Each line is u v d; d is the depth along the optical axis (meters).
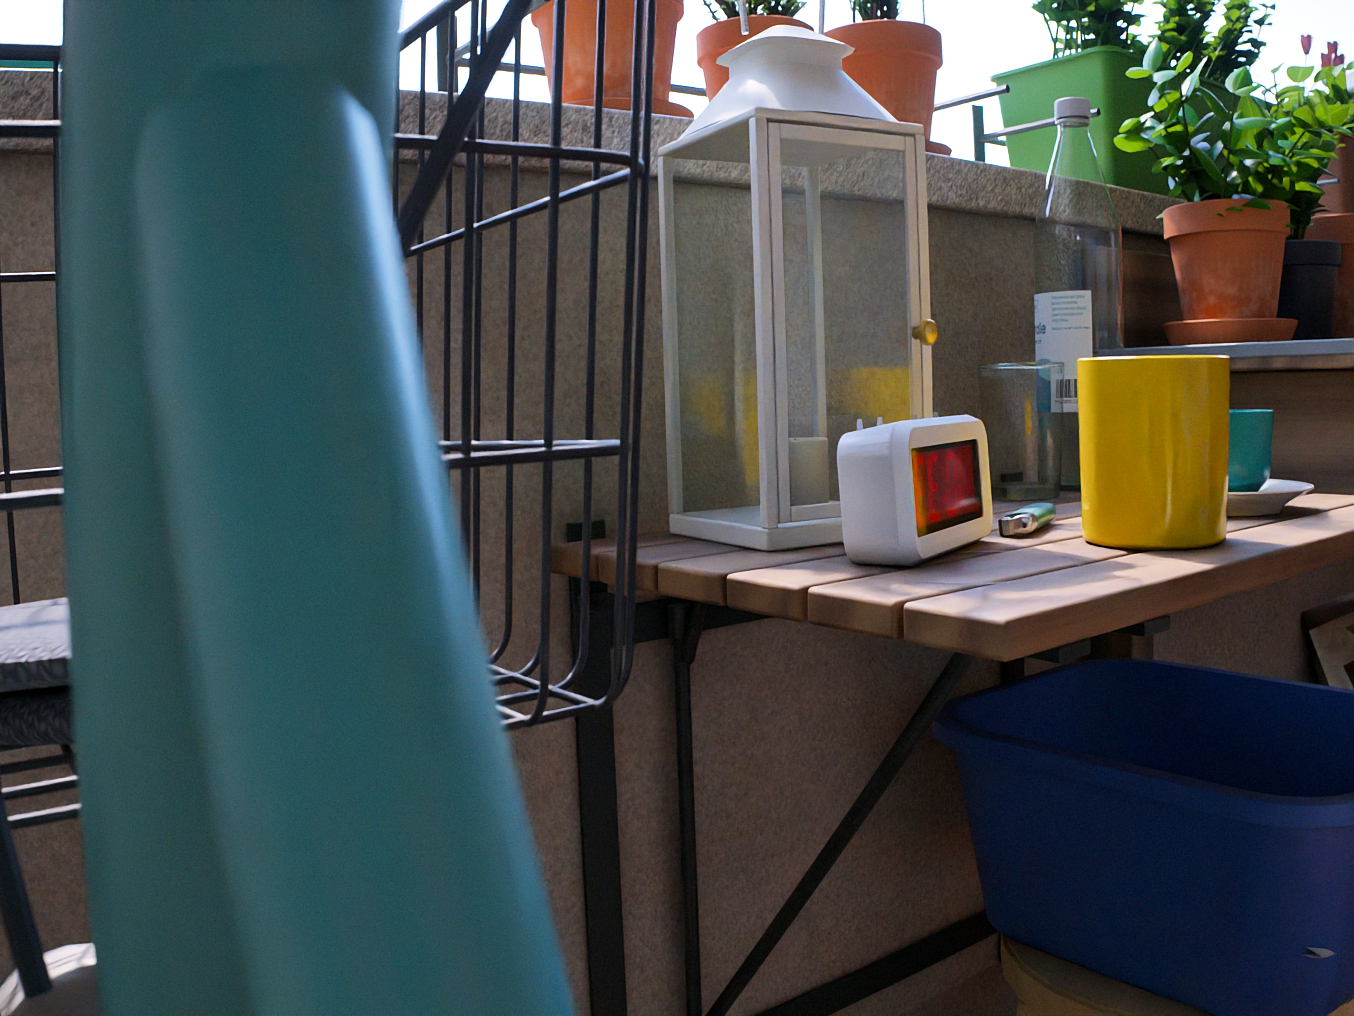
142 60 0.100
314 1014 0.082
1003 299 1.109
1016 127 1.319
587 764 0.849
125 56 0.100
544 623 0.314
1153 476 0.637
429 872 0.085
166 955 0.131
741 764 0.942
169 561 0.115
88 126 0.104
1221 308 1.089
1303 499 0.872
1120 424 0.645
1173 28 1.391
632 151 0.316
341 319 0.098
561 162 0.802
